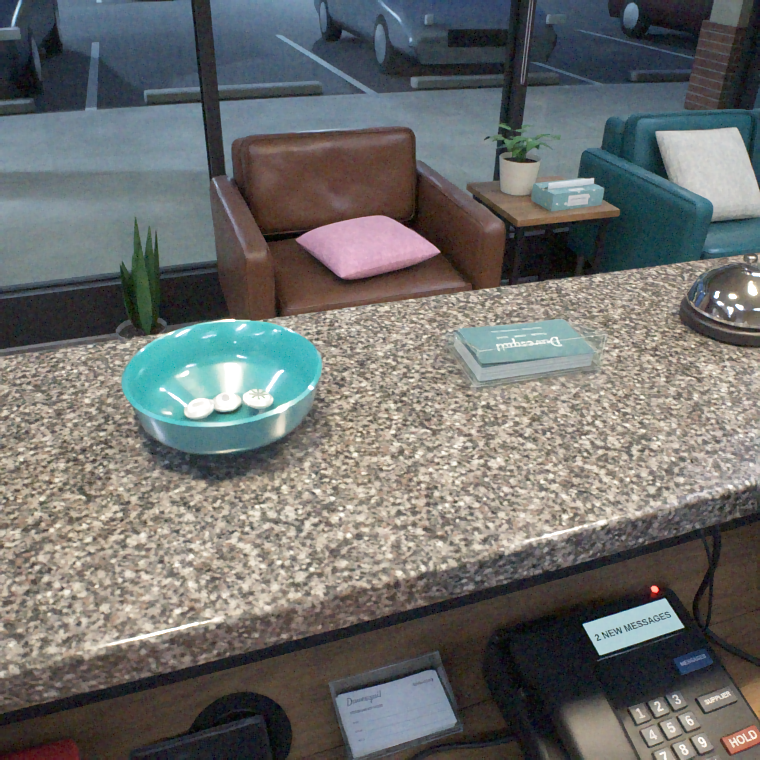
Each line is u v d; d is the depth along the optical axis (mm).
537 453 433
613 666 579
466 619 677
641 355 535
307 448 433
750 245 2417
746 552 754
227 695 602
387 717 576
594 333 562
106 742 564
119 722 579
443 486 406
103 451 426
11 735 566
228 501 392
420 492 402
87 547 361
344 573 351
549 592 706
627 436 449
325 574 350
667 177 2710
